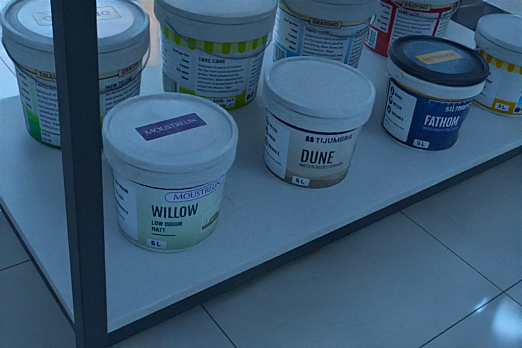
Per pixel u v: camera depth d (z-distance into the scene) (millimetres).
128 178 1045
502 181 1773
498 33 1666
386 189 1388
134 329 1059
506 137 1641
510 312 1363
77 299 952
